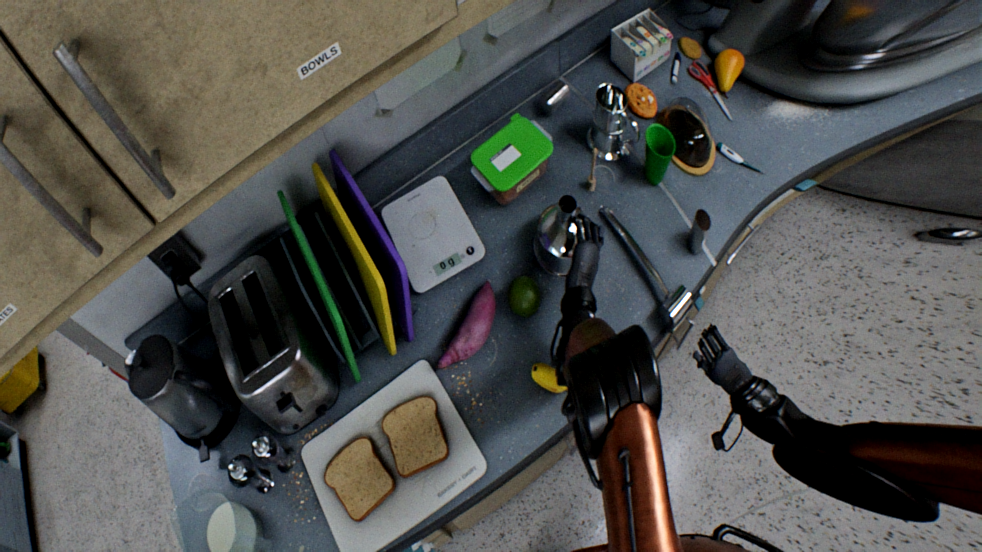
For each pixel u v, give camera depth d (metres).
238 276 0.910
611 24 1.004
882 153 1.186
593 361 0.375
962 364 1.033
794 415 0.435
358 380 0.887
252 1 0.383
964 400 1.005
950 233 1.140
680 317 0.651
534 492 1.419
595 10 0.987
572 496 1.347
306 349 0.798
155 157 0.430
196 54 0.395
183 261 0.956
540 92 1.065
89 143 0.405
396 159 1.033
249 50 0.413
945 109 0.644
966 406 1.001
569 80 1.046
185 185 0.479
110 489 2.096
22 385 2.438
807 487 0.984
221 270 1.062
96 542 1.975
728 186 0.719
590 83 1.015
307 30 0.421
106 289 0.974
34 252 0.449
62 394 2.537
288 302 0.847
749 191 0.688
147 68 0.384
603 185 0.886
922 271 1.132
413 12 0.448
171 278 0.900
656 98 0.910
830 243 1.221
